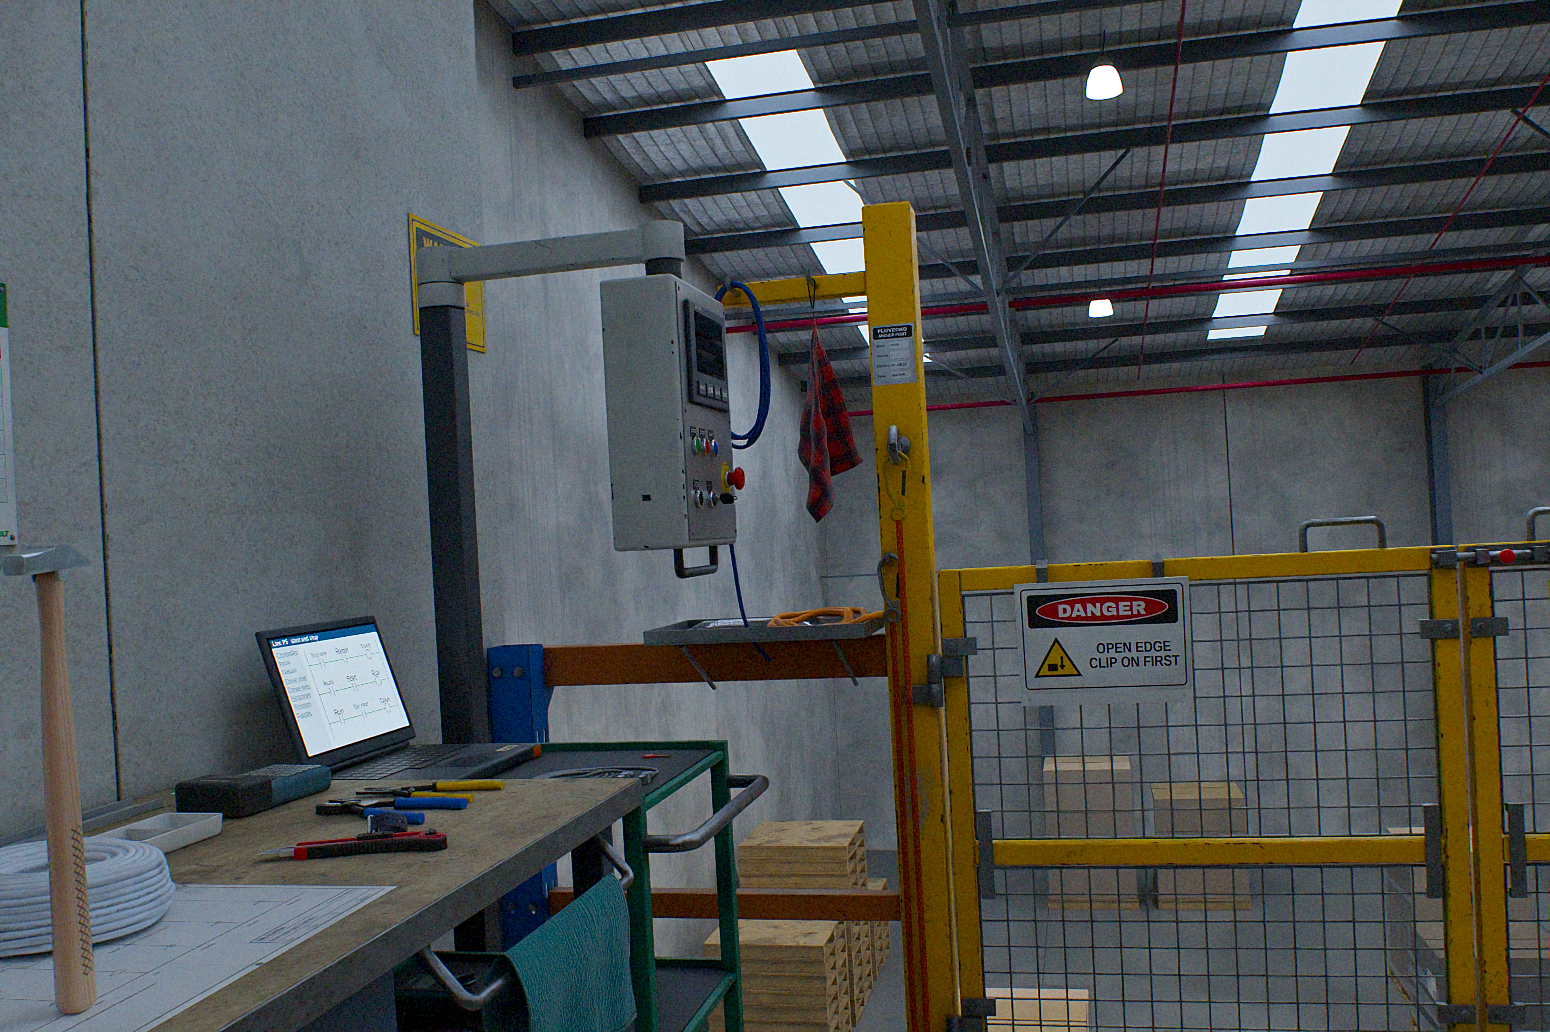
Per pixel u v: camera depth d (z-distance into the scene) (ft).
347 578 7.044
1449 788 7.220
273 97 6.592
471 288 8.688
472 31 8.923
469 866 3.901
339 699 6.293
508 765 6.301
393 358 7.654
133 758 5.365
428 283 7.238
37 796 4.848
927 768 7.881
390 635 7.450
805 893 8.139
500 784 5.092
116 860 3.360
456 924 3.645
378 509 7.399
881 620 8.048
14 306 4.870
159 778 5.510
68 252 5.156
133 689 5.390
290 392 6.617
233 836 4.484
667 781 5.809
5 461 4.774
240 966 3.035
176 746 5.628
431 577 7.962
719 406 7.138
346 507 7.073
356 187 7.343
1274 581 7.453
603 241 7.054
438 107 8.374
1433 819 7.229
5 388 4.791
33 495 4.917
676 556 6.692
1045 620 7.656
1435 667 7.271
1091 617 7.595
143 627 5.471
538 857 4.210
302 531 6.655
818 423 7.736
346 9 7.323
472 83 8.884
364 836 4.155
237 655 6.080
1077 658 7.652
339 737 6.176
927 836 7.884
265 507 6.359
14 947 3.136
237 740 6.042
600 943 4.432
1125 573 7.611
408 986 6.228
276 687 5.883
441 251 7.241
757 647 7.971
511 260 7.175
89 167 5.299
